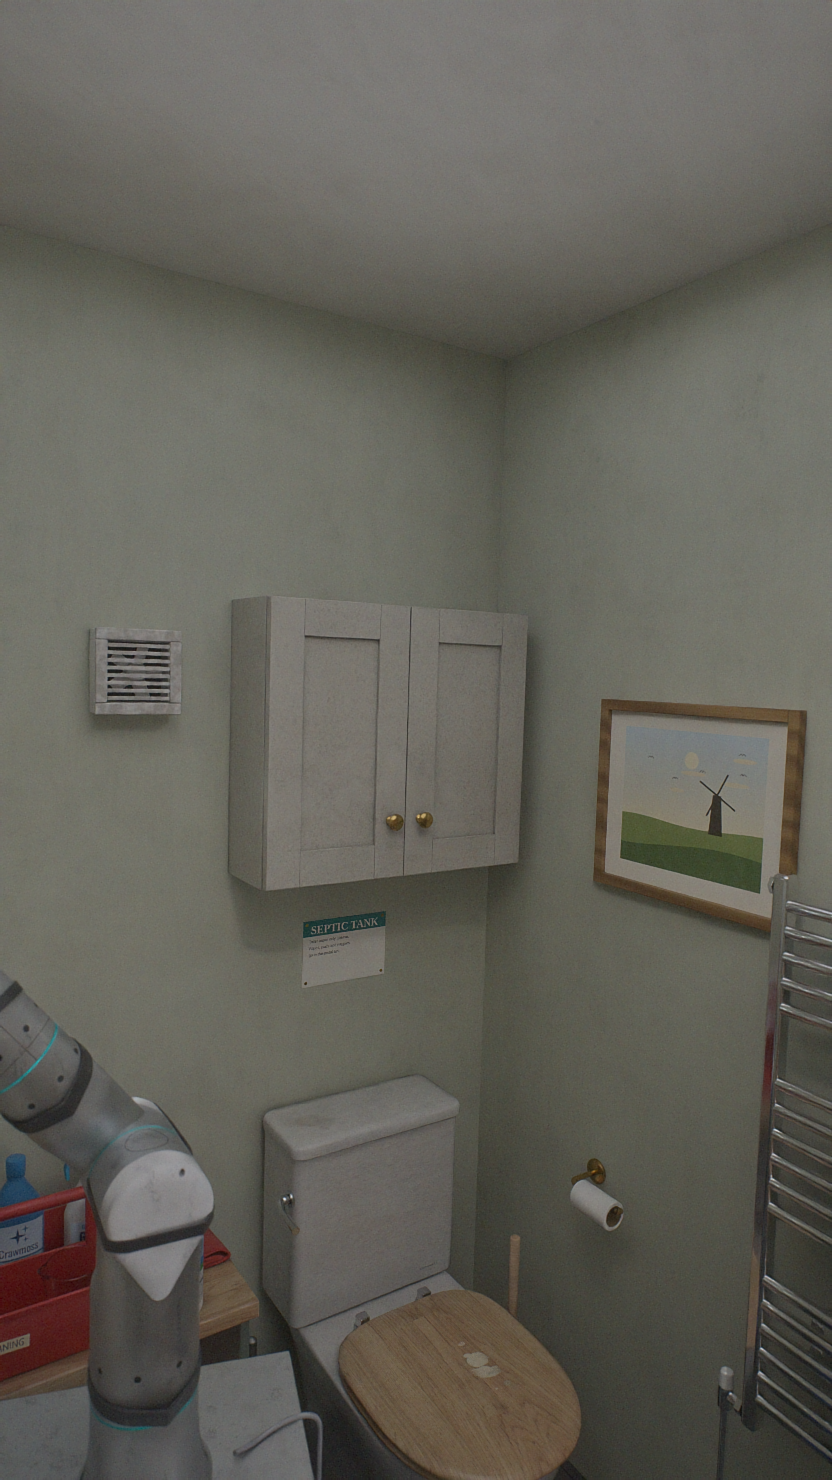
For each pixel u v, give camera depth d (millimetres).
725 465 1670
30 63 1151
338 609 1784
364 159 1346
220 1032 1928
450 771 1971
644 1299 1870
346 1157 1903
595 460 1947
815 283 1515
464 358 2123
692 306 1726
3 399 1607
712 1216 1723
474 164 1350
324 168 1373
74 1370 1484
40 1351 1483
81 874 1746
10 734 1658
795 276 1545
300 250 1646
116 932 1791
